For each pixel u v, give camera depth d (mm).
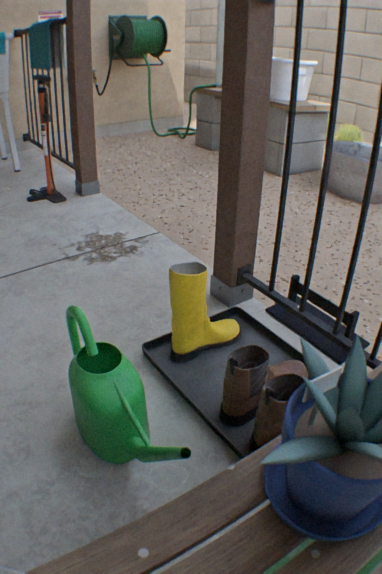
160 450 636
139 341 1143
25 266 1479
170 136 3297
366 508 455
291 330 1194
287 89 2275
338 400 434
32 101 2824
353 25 2892
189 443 860
